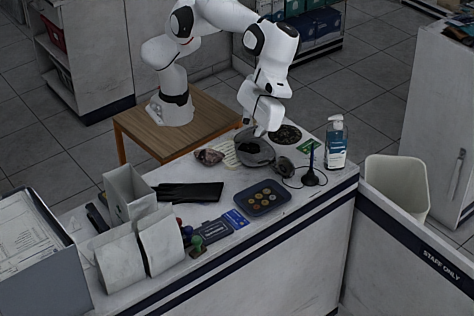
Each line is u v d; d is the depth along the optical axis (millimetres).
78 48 3592
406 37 4844
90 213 1926
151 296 1742
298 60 4445
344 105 4081
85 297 1627
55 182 3502
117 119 2585
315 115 3993
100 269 1718
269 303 2221
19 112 4073
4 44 4866
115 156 3685
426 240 2013
